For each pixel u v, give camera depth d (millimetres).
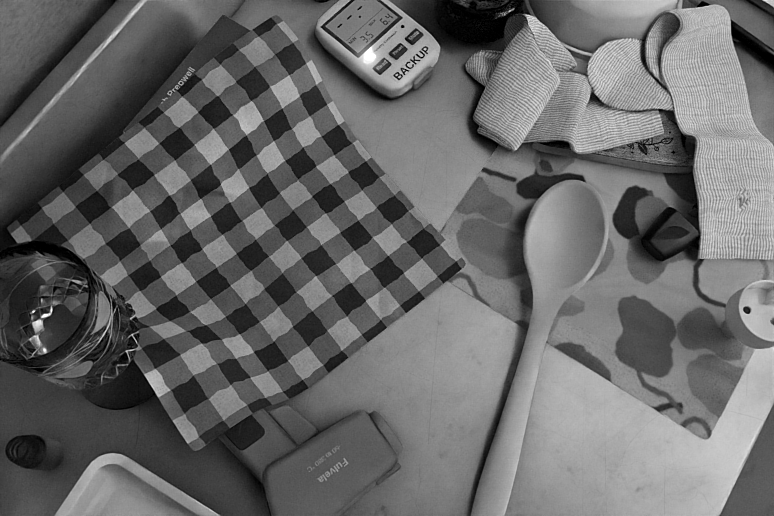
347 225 582
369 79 612
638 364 556
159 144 542
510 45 597
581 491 528
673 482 530
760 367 557
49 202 530
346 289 567
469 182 601
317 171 591
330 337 559
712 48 623
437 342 560
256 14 649
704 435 540
